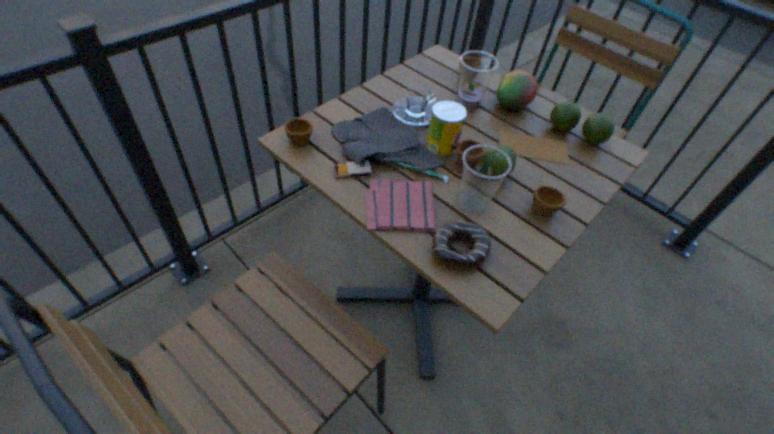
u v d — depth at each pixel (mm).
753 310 1693
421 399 1396
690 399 1454
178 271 1630
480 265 850
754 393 1482
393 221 897
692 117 2495
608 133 1067
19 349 585
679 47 1413
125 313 1518
